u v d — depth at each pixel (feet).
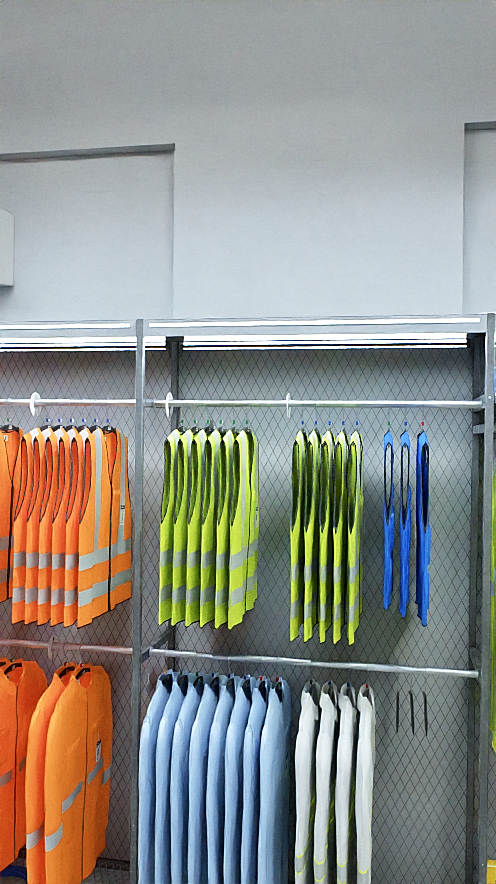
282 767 9.011
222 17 10.112
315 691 9.035
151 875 8.538
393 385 9.618
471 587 9.402
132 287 10.598
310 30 9.895
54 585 8.557
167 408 9.036
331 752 8.334
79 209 10.739
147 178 10.552
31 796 8.469
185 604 8.584
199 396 10.188
